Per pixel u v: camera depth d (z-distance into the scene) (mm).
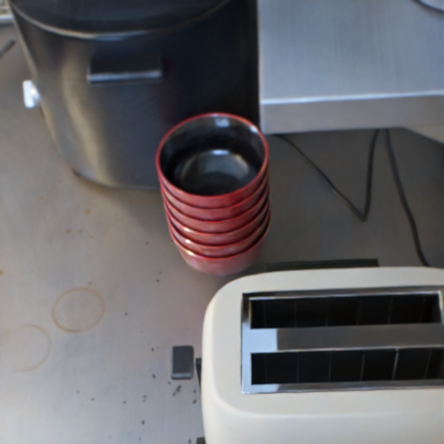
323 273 829
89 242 1110
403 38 439
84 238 1113
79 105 1014
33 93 1150
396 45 437
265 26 451
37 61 997
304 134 1165
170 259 1088
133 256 1094
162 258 1089
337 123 439
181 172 989
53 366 1029
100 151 1071
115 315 1056
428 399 759
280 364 811
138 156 1067
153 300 1061
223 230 957
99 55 940
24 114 1222
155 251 1095
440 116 434
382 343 787
